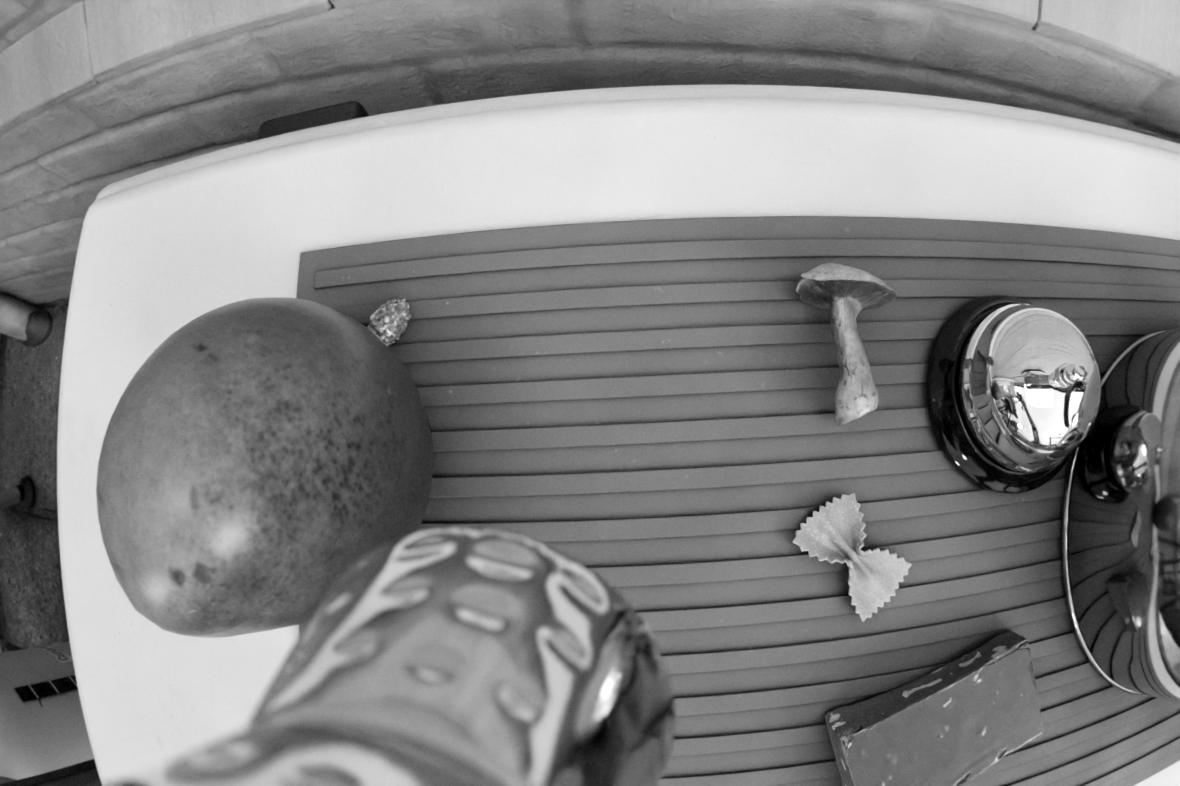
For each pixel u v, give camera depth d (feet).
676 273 0.893
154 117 1.416
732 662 0.810
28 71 1.069
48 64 1.074
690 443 0.860
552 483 0.853
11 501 2.539
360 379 0.603
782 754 0.792
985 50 1.201
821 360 0.870
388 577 0.191
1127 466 0.681
